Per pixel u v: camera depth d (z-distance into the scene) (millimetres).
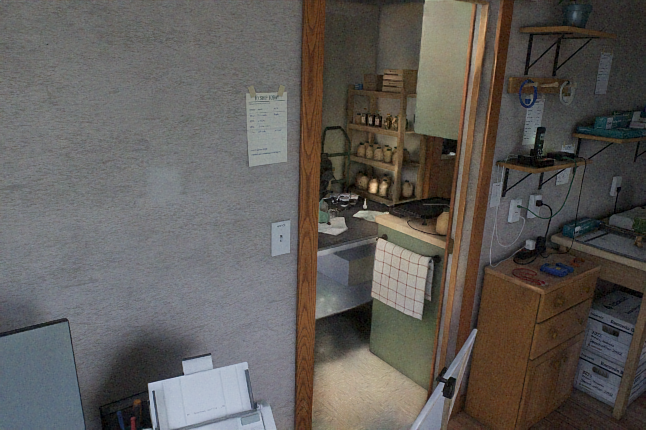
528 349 2259
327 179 3284
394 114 5214
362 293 3475
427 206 2957
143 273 1386
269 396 1796
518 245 2565
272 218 1598
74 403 1083
